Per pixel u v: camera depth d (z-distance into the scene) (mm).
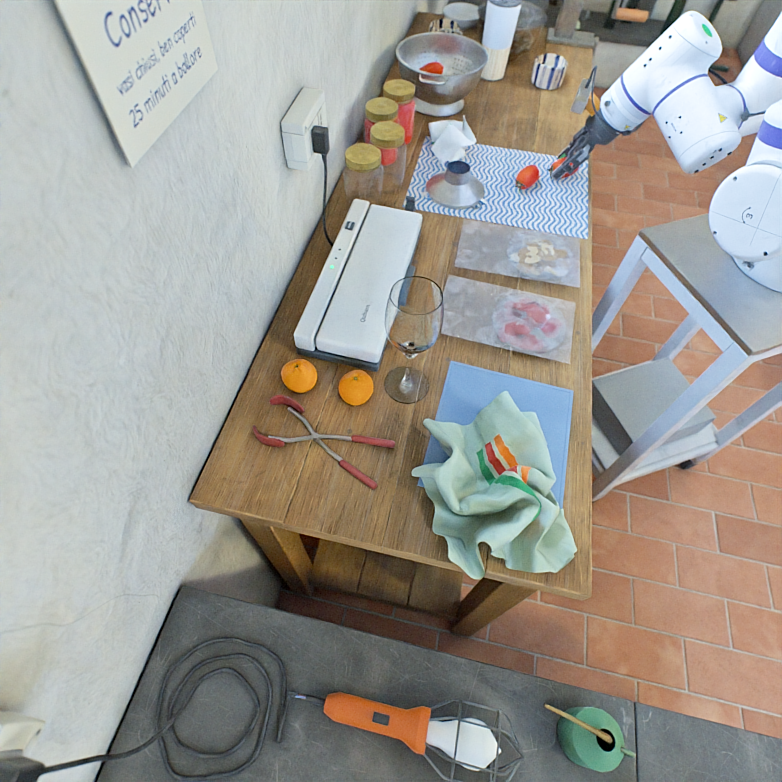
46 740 532
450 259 1030
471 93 1403
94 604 565
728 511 1648
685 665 1398
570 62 1523
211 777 639
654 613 1468
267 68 714
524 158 1234
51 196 398
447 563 699
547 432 811
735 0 3124
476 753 612
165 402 626
